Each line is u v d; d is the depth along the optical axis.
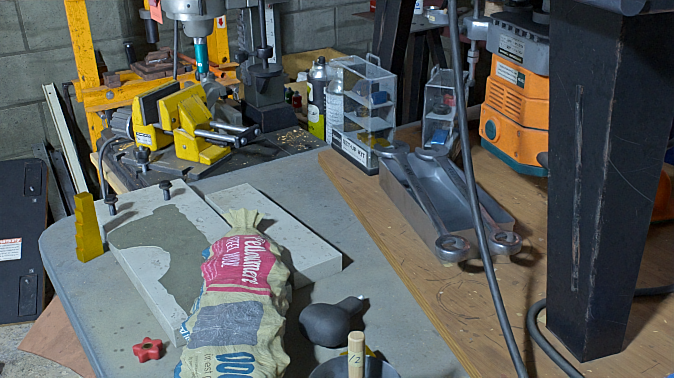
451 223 0.853
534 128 0.780
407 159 0.954
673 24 0.527
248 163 1.219
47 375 1.944
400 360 0.653
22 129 2.634
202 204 0.900
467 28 0.856
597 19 0.537
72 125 2.708
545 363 0.619
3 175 2.358
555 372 0.608
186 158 1.201
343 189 0.952
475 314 0.686
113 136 1.346
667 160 1.027
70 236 0.876
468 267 0.764
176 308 0.693
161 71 2.236
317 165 1.067
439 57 2.167
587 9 0.547
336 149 1.062
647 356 0.626
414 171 0.966
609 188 0.560
